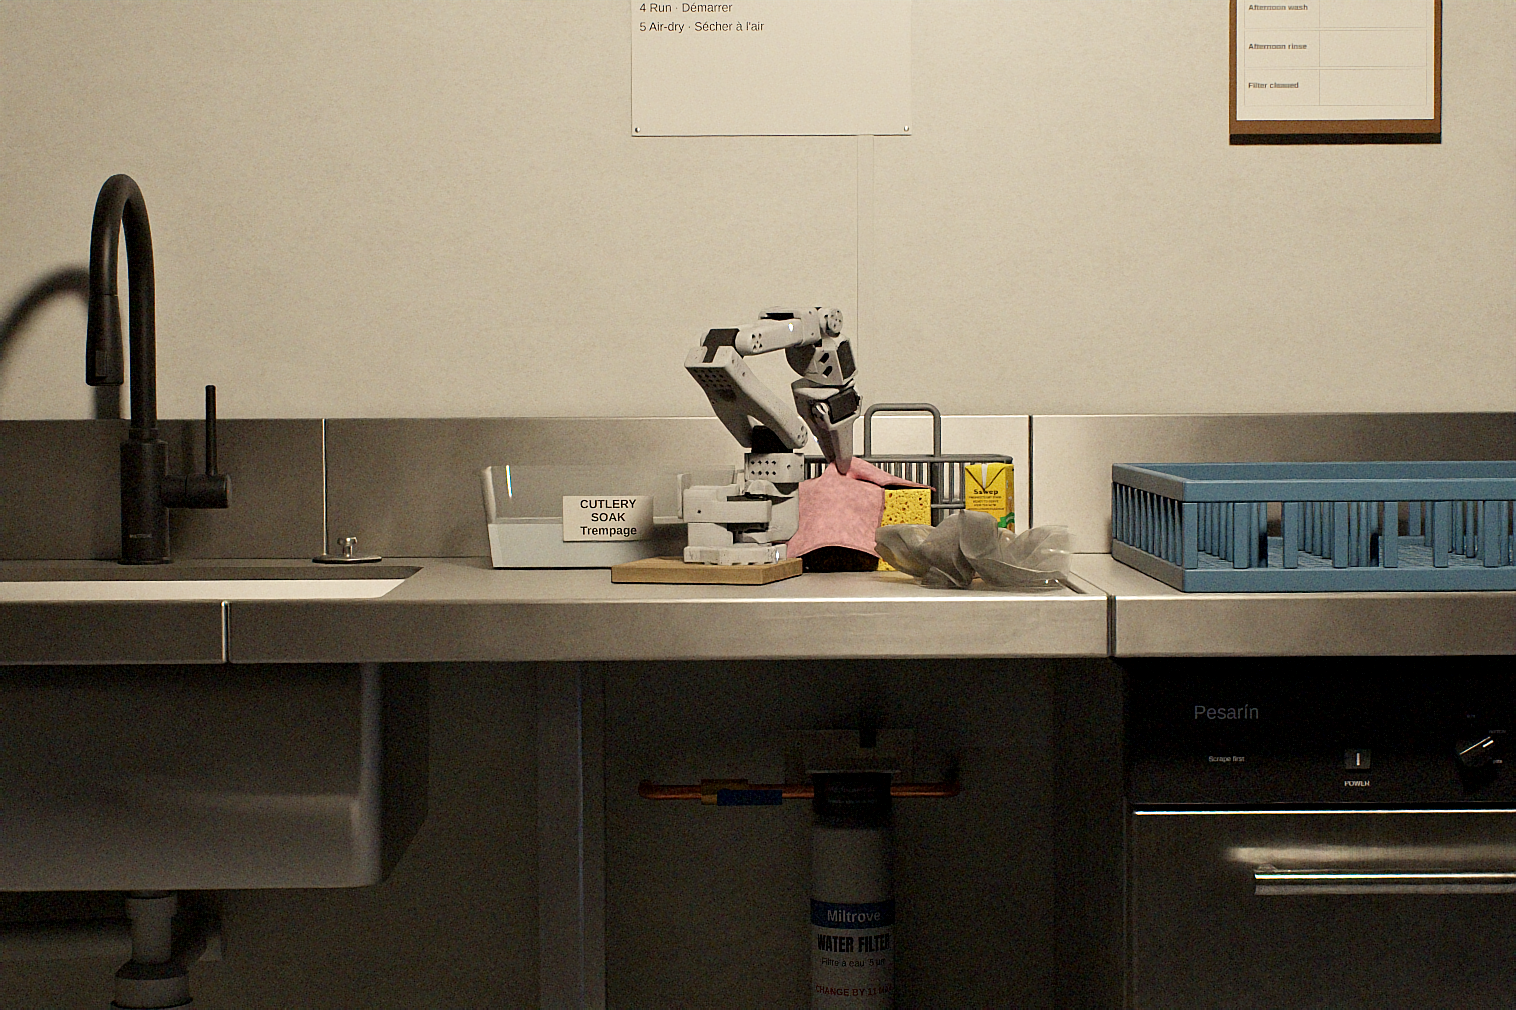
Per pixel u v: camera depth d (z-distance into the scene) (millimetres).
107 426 3268
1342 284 3304
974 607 2615
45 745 2705
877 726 3318
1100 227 3297
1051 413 3306
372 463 3274
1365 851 2702
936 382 3303
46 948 3255
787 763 3318
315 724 2707
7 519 3271
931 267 3297
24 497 3270
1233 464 3192
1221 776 2697
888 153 3291
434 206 3287
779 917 3330
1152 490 2900
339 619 2608
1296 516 2706
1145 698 2693
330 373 3293
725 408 2892
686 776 3321
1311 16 3267
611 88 3284
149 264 3189
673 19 3279
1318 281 3303
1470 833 2702
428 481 3275
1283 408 3309
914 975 3335
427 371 3294
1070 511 3286
